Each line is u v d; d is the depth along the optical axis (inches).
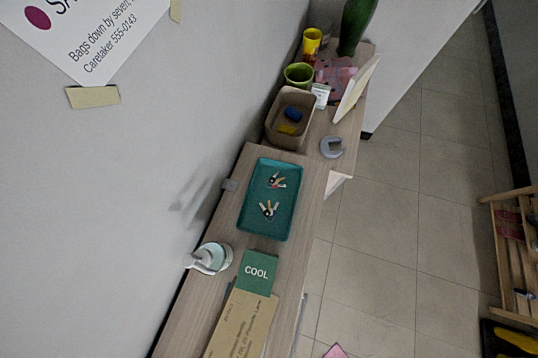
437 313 45.94
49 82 5.18
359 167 61.44
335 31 38.39
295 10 27.59
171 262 13.95
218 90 13.57
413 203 56.55
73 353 8.23
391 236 53.01
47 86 5.17
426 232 53.27
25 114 4.92
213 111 13.71
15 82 4.62
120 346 11.09
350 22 28.83
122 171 8.06
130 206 8.97
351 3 27.11
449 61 79.90
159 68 8.39
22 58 4.62
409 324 45.19
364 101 30.85
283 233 17.21
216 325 14.60
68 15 5.14
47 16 4.79
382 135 66.07
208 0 10.12
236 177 19.61
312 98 27.24
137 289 11.13
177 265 14.95
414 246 51.90
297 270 16.16
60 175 6.01
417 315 45.85
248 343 14.14
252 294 15.36
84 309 8.15
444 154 62.78
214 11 10.82
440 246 51.79
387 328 44.96
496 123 67.25
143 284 11.53
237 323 14.63
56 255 6.53
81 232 7.12
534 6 68.41
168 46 8.52
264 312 14.87
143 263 11.00
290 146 26.13
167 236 12.55
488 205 55.95
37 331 6.62
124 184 8.32
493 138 64.87
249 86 18.90
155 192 10.32
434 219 54.63
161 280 13.34
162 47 8.24
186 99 10.62
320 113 30.04
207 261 12.05
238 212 18.19
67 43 5.28
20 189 5.22
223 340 14.23
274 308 14.97
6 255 5.32
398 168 61.07
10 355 6.06
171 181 11.36
